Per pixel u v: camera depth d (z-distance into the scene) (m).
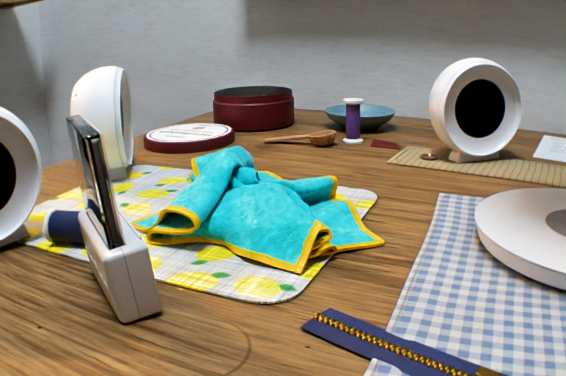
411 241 0.389
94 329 0.283
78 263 0.364
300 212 0.360
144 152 0.667
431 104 0.573
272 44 0.921
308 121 0.822
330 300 0.313
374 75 0.857
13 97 1.146
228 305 0.310
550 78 0.726
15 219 0.386
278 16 0.898
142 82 1.078
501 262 0.346
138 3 1.021
